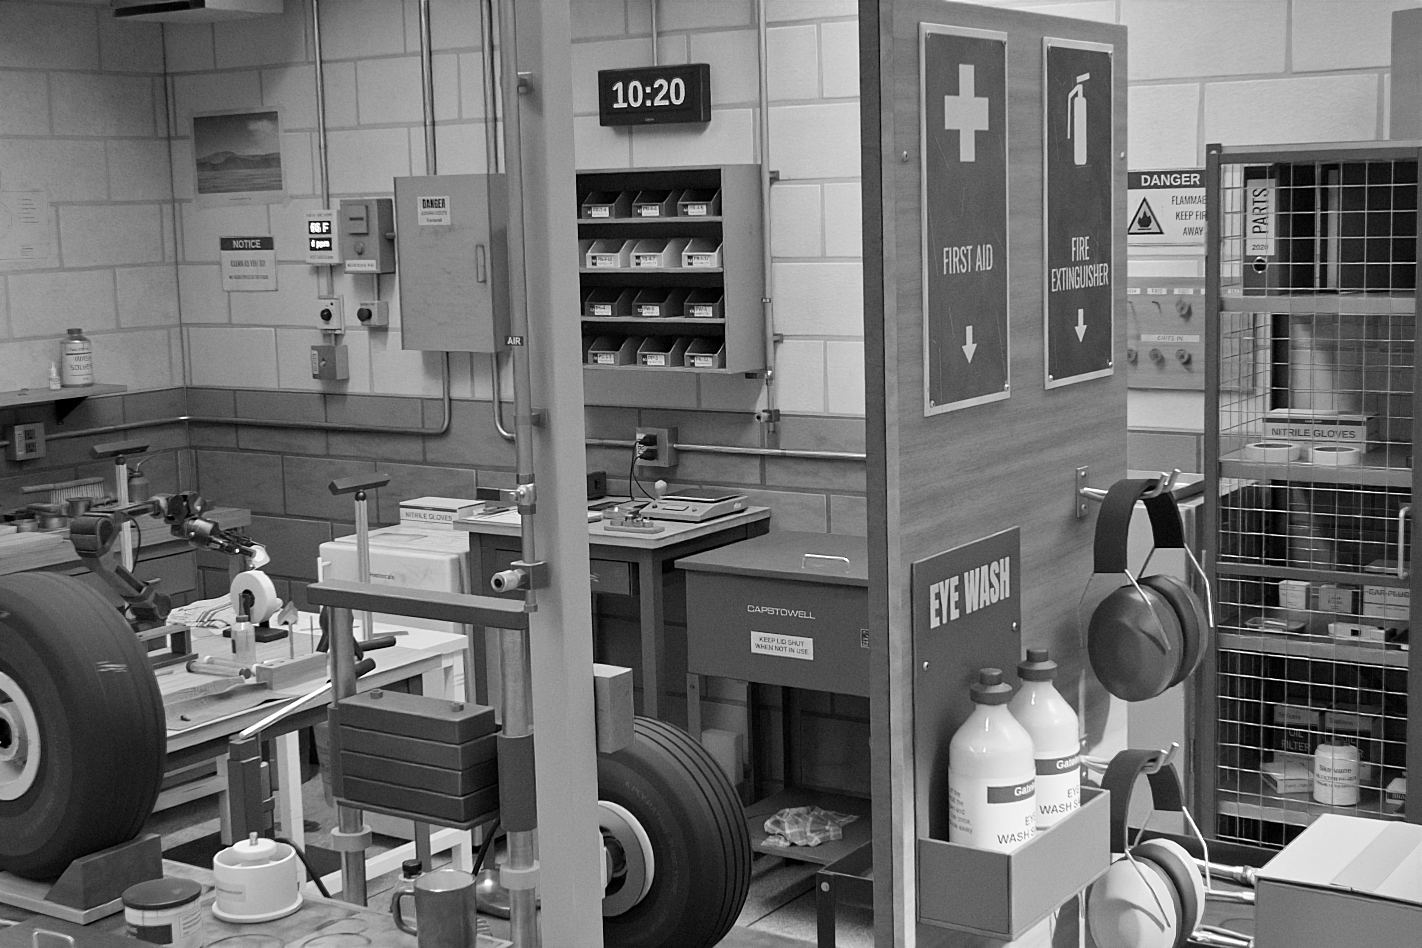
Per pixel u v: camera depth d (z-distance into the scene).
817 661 4.650
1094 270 1.802
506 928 3.668
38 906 2.798
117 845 2.808
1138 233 4.630
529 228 2.520
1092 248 1.795
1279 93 4.411
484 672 5.255
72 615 2.756
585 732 2.620
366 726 2.971
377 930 2.705
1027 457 1.710
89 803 2.723
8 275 5.936
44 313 6.047
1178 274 4.591
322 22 5.975
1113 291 1.846
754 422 5.293
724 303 5.113
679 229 5.341
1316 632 4.148
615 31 5.385
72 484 6.028
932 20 1.527
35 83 5.979
